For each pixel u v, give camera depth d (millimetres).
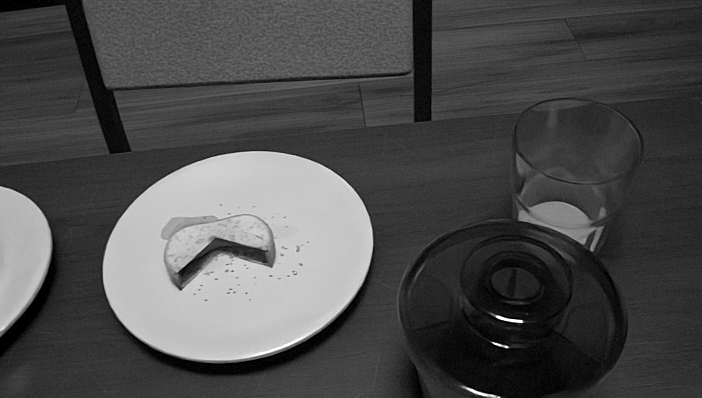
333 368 413
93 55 827
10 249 478
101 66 824
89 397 411
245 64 817
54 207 518
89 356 430
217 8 777
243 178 507
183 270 452
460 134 540
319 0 769
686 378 392
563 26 1919
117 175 536
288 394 404
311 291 438
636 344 409
